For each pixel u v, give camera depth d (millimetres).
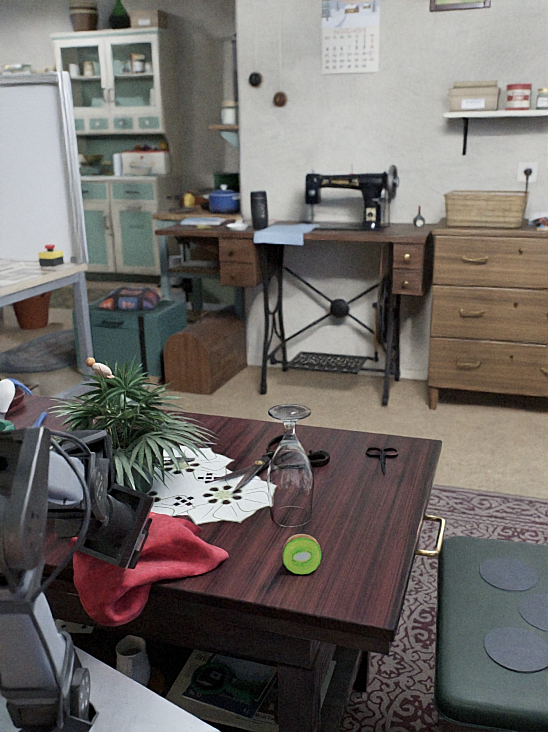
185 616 1047
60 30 5983
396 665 1669
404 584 986
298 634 950
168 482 1282
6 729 848
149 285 5860
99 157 5771
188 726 847
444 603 1233
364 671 1570
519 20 2973
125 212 5759
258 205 3180
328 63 3245
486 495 2426
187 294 4670
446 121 3178
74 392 2874
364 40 3170
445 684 1054
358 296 3450
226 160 5876
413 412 3157
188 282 4587
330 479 1283
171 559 1026
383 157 3309
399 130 3251
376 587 980
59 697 687
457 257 2913
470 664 1086
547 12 2933
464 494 2435
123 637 1527
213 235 3193
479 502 2382
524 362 2957
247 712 1312
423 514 1165
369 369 3361
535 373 2957
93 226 5889
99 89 6021
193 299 4341
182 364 3404
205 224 3421
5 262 2899
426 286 3158
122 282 5997
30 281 2550
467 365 3001
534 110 2869
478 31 3032
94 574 1003
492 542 1404
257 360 3817
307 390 3446
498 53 3034
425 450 1391
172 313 3627
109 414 1160
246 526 1137
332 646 1162
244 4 3296
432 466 1325
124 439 1217
